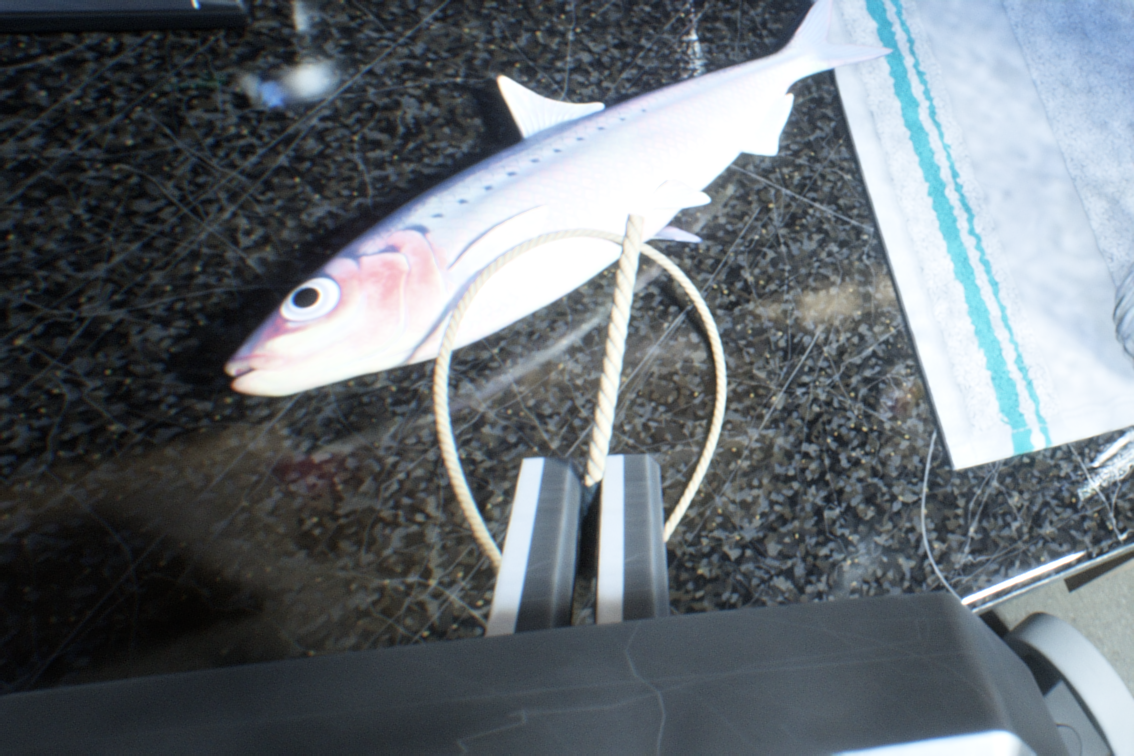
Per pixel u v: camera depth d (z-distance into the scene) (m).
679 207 0.321
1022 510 0.332
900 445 0.331
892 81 0.400
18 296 0.284
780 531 0.306
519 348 0.311
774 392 0.327
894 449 0.329
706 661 0.106
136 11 0.316
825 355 0.338
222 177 0.313
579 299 0.324
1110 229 0.395
